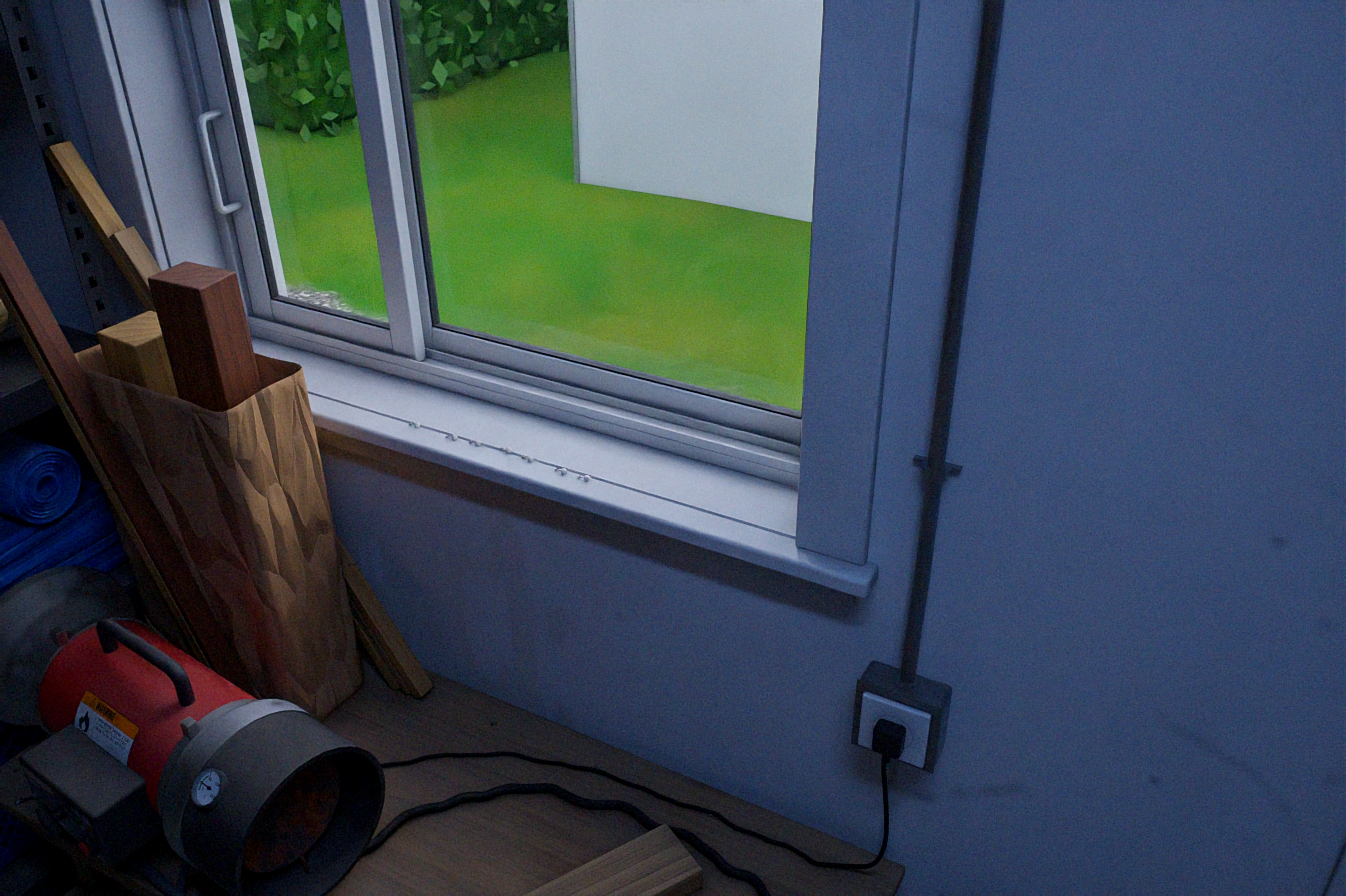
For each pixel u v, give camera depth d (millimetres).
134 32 1600
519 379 1694
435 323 1753
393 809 1610
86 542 1917
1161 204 1011
